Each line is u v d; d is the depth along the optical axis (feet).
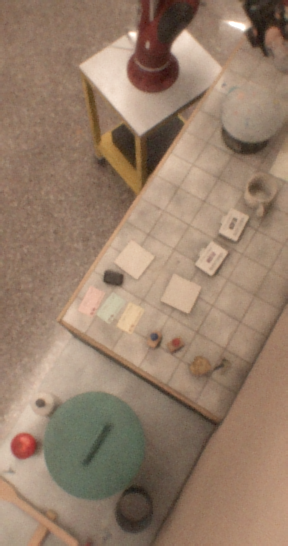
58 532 5.129
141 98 6.770
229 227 5.725
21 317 8.582
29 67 9.983
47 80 9.890
